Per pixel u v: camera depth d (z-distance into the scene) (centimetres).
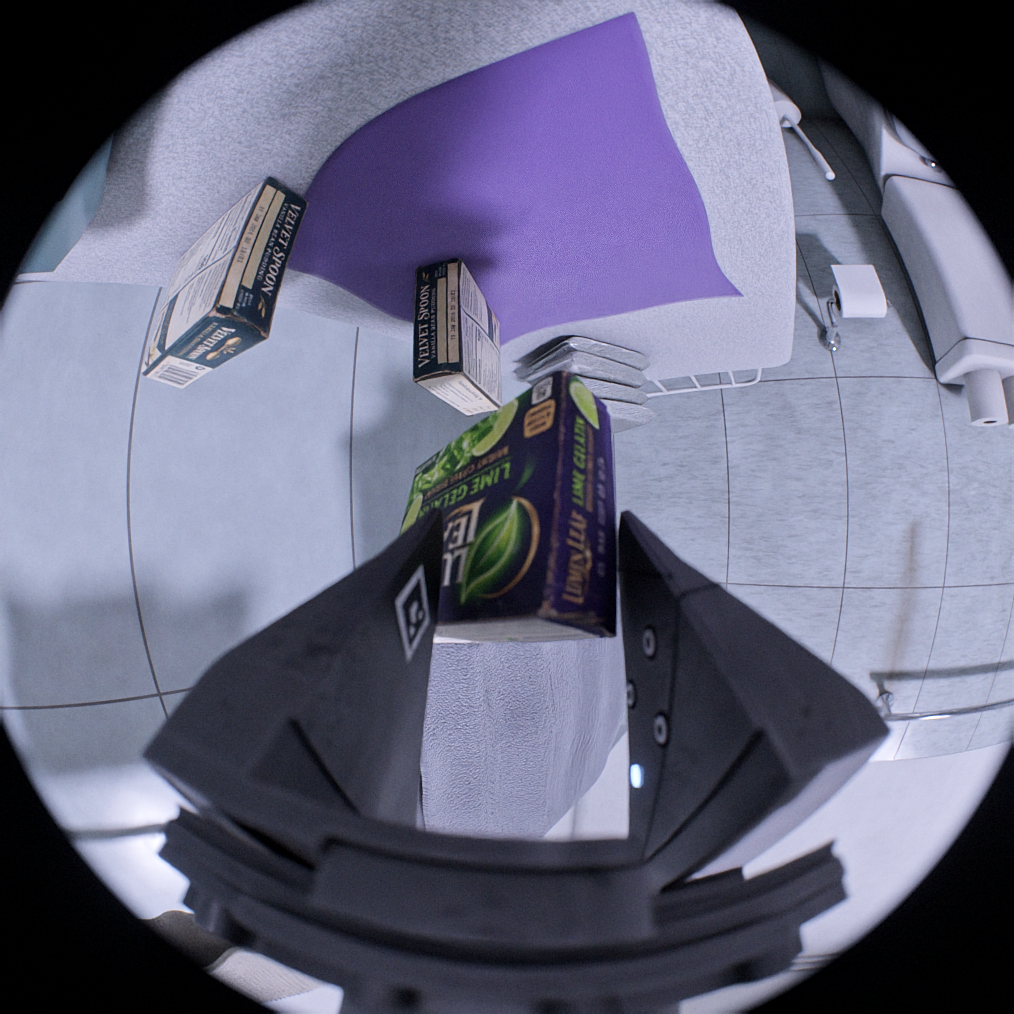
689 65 5.0
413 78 6.8
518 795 30.6
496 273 23.1
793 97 26.8
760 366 36.9
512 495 9.6
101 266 9.1
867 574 47.1
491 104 8.7
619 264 21.5
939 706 30.8
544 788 31.1
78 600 15.6
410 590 7.4
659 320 29.5
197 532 26.3
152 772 17.8
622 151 11.2
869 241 36.3
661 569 6.7
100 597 17.6
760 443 60.6
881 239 33.9
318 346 35.7
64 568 14.6
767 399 58.8
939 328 26.4
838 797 43.1
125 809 13.0
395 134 9.9
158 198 7.6
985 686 21.7
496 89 7.8
